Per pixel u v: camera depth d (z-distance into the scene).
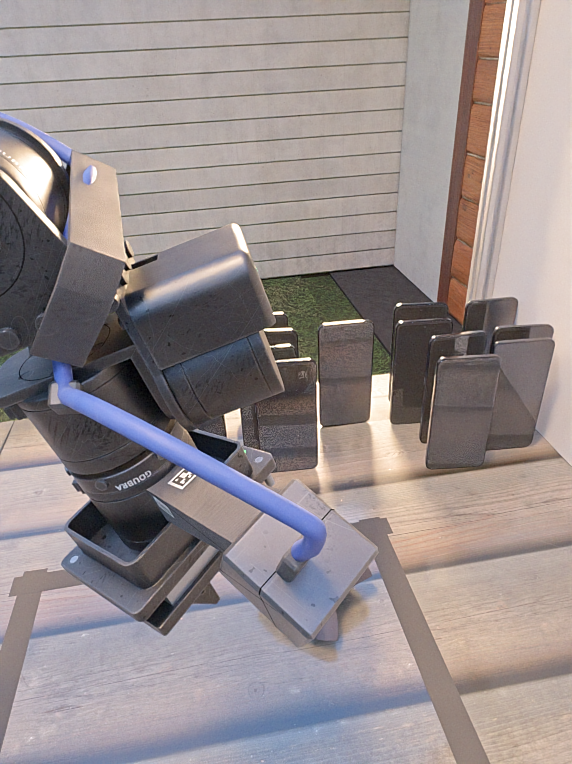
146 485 0.252
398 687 0.501
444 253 2.894
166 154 3.054
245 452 0.313
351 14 2.877
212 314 0.214
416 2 2.830
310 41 2.905
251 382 0.233
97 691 0.510
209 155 3.097
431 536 0.652
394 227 3.513
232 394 0.235
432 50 2.730
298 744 0.464
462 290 2.762
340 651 0.533
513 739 0.460
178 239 3.302
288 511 0.155
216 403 0.237
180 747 0.466
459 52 2.483
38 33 2.677
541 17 0.693
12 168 0.186
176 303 0.210
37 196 0.194
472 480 0.731
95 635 0.559
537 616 0.556
